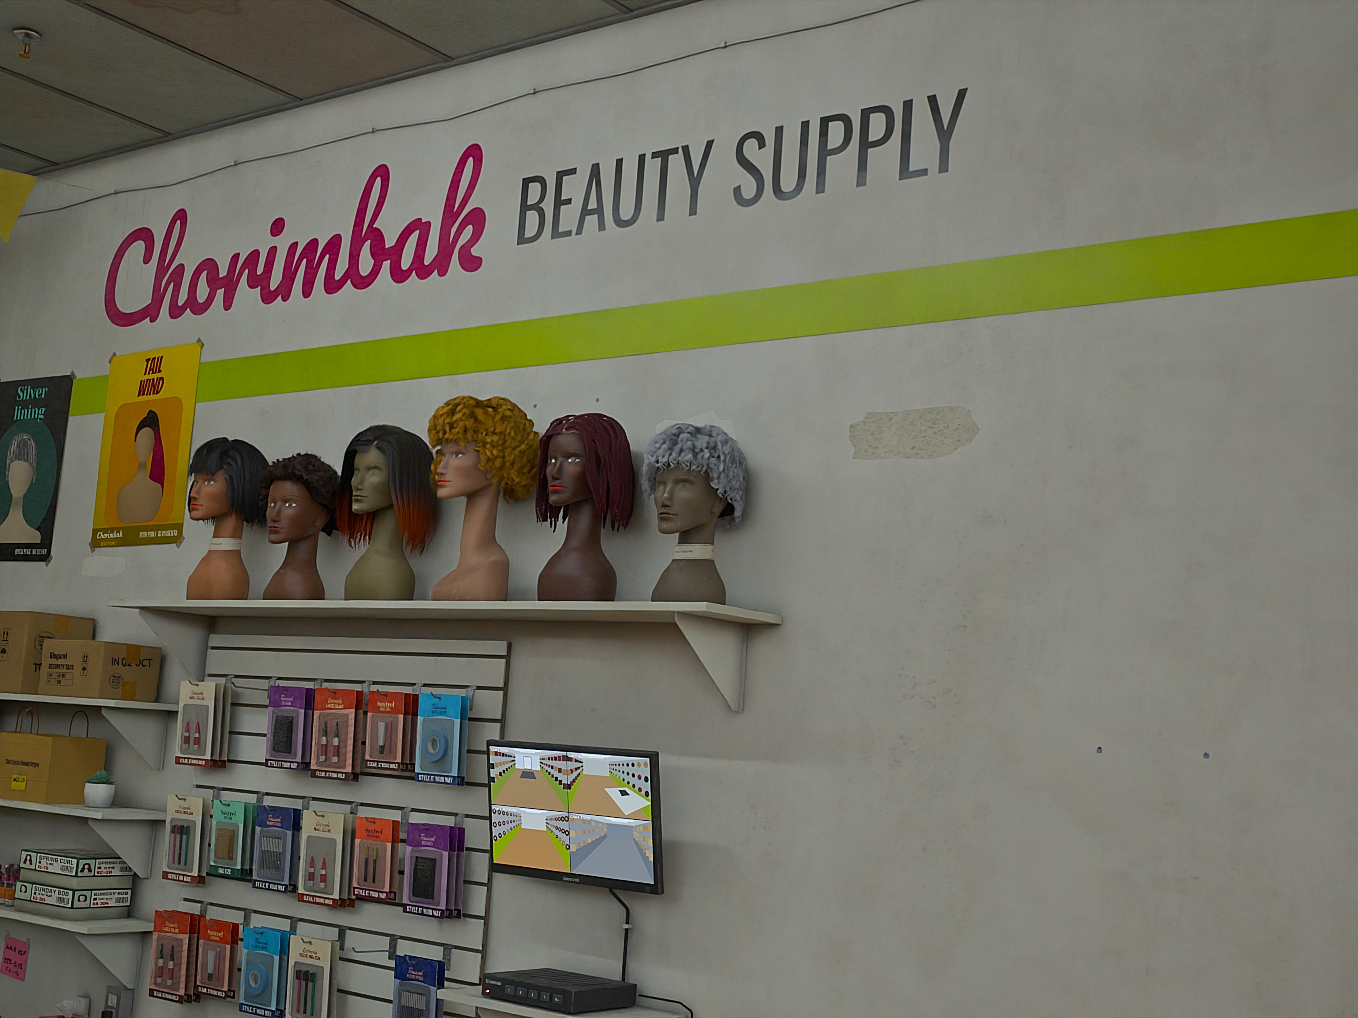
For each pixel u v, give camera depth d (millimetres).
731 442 3634
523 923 3960
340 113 4838
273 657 4619
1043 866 3202
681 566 3606
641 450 3963
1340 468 2982
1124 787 3130
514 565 4154
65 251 5605
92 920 4720
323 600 4152
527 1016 3584
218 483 4577
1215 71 3239
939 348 3514
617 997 3643
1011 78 3509
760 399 3775
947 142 3579
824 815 3510
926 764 3384
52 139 5426
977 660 3351
